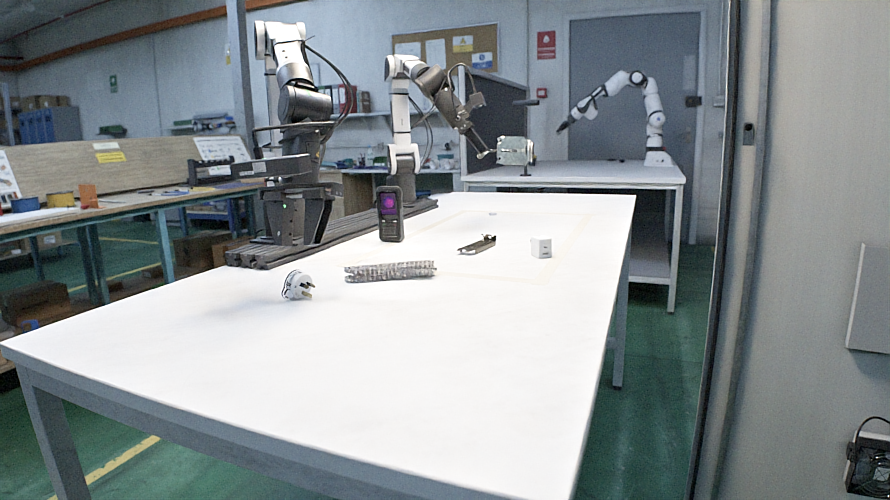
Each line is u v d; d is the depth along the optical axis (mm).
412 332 613
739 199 994
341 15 5287
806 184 921
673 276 2736
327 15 5349
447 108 1211
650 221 4580
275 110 976
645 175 2796
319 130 770
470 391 468
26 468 1481
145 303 747
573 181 2816
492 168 3668
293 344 587
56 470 624
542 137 4781
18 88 7954
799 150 916
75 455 650
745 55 931
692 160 4331
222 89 6121
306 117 756
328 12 5337
